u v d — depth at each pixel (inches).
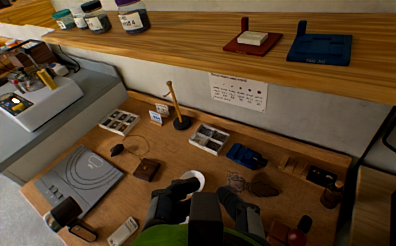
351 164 24.82
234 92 27.45
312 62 11.55
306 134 25.56
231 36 16.21
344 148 23.85
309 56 11.52
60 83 34.77
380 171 22.13
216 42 15.92
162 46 17.28
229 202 7.59
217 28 17.90
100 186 27.72
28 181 32.13
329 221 20.34
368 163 23.41
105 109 40.04
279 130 27.64
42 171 32.32
